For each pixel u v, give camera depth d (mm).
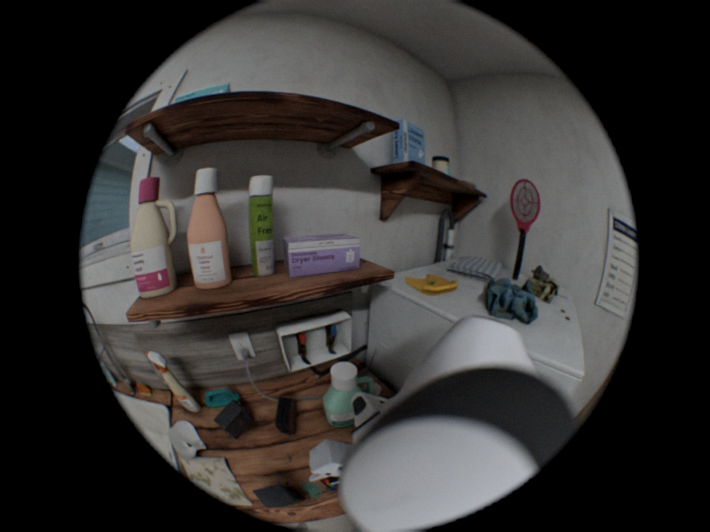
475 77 583
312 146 497
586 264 363
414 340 511
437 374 120
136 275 170
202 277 285
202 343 410
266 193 354
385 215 675
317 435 366
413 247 852
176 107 103
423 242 887
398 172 585
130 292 223
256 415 387
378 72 513
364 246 696
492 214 858
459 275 688
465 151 901
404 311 538
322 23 257
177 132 179
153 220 195
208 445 174
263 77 313
